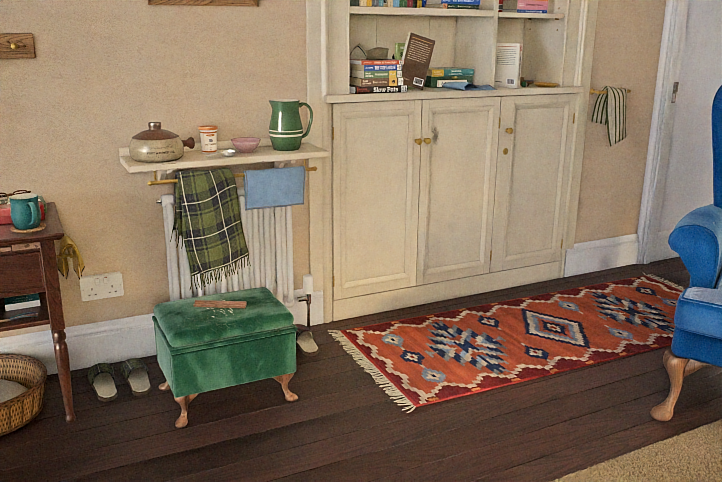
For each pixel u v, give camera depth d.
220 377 2.297
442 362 2.741
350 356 2.790
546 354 2.813
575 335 2.991
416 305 3.302
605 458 2.145
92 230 2.562
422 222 3.181
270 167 2.808
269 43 2.670
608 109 3.469
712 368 2.717
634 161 3.726
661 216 3.912
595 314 3.211
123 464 2.088
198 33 2.542
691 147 3.871
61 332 2.205
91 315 2.645
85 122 2.451
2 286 2.084
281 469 2.077
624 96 3.460
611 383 2.598
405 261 3.202
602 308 3.280
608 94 3.424
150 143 2.386
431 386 2.553
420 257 3.229
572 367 2.704
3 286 2.085
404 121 3.006
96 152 2.495
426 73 3.043
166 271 2.731
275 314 2.345
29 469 2.055
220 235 2.495
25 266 2.098
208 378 2.278
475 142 3.203
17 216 2.077
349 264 3.077
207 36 2.559
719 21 3.705
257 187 2.543
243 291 2.527
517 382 2.595
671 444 2.192
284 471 2.068
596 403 2.459
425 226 3.191
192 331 2.219
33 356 2.566
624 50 3.483
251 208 2.554
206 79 2.600
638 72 3.566
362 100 2.860
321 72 2.783
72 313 2.610
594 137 3.550
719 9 3.681
